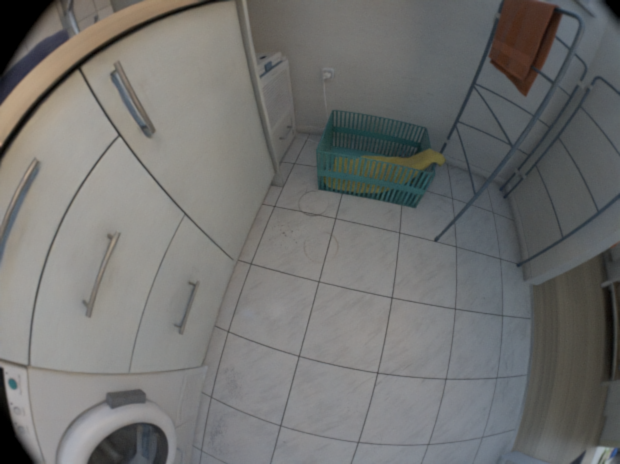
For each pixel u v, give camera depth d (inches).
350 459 20.05
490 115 29.19
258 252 34.32
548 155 25.51
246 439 21.04
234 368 26.15
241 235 29.69
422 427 21.90
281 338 28.50
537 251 29.03
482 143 35.76
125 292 10.99
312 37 25.94
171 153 13.33
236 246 28.84
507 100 22.79
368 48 26.25
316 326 29.37
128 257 11.17
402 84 31.14
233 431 21.46
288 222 36.80
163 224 14.56
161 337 15.24
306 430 22.40
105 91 5.27
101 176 7.53
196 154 16.41
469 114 31.30
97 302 8.20
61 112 2.92
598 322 23.65
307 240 35.31
